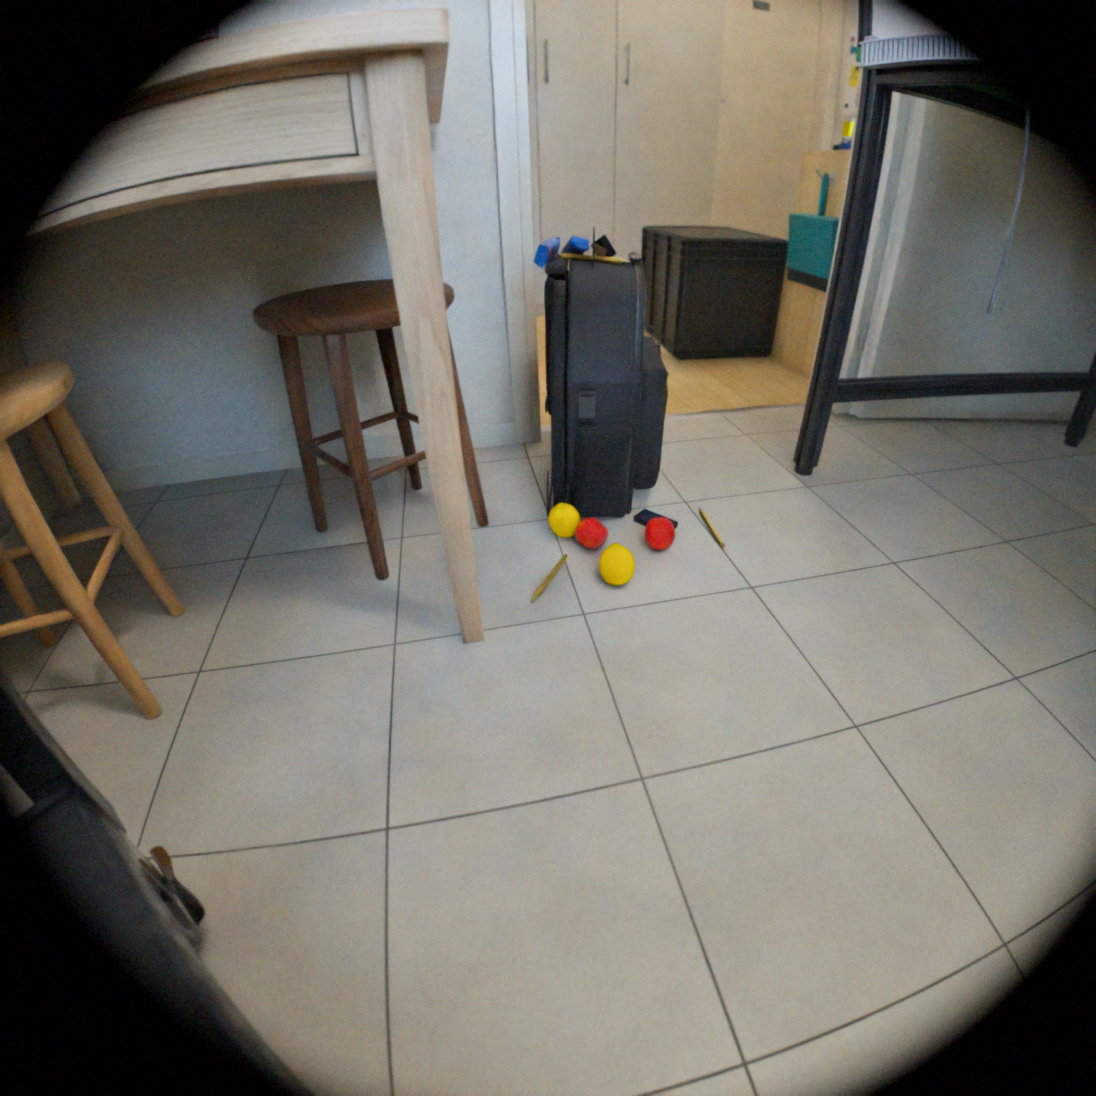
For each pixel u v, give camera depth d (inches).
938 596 35.85
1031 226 49.47
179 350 44.55
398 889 21.10
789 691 29.54
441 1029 16.96
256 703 28.90
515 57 38.02
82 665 30.69
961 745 26.11
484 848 22.64
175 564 39.52
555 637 33.16
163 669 30.73
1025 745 25.77
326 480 50.29
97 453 47.32
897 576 37.74
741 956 18.92
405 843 22.75
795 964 18.54
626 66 83.50
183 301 42.53
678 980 18.33
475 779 25.39
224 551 40.91
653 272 86.91
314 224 41.97
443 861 22.14
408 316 21.73
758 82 111.54
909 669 30.55
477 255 46.29
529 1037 16.84
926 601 35.45
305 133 17.68
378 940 19.41
